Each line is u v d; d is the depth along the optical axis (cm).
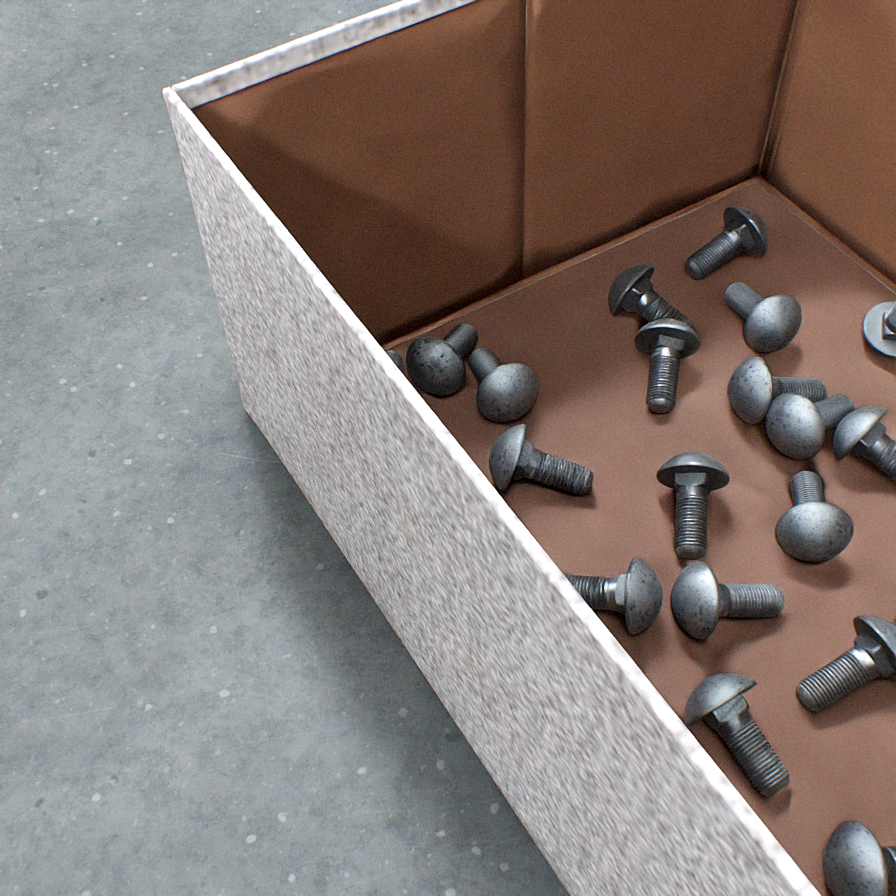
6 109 73.0
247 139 45.5
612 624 47.9
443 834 42.8
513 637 33.4
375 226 52.7
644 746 27.8
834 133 59.2
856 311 59.0
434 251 56.0
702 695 43.0
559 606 28.8
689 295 60.1
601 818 33.5
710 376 56.5
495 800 43.6
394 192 51.9
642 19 53.0
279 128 46.1
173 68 75.4
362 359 34.7
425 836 42.8
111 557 51.1
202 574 50.4
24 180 68.4
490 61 50.0
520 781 40.2
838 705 45.3
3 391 57.7
